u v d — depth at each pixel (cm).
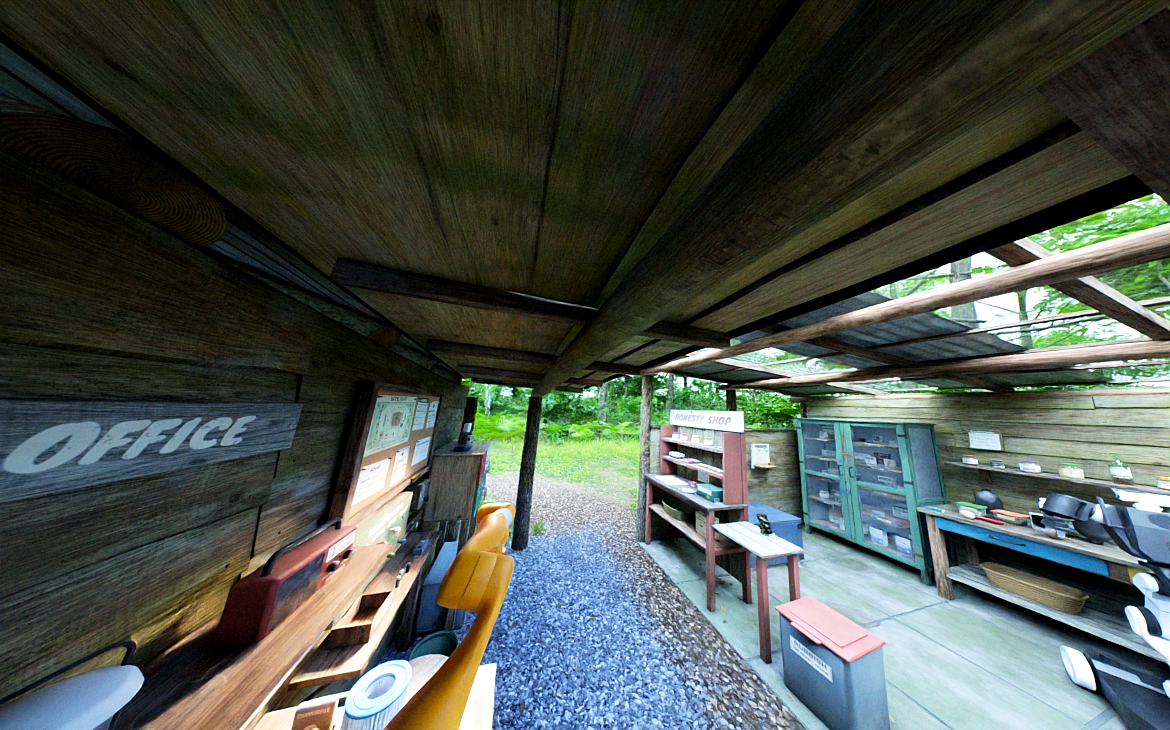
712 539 182.3
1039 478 198.5
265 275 104.6
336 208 47.3
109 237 30.0
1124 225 750.8
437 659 99.6
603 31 23.0
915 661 144.2
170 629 41.1
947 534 230.5
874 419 293.6
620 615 167.9
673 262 33.7
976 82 13.9
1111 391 178.3
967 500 227.8
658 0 21.3
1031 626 173.7
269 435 48.9
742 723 111.6
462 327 108.7
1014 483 208.2
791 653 126.8
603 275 63.6
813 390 358.3
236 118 32.9
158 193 39.8
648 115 29.5
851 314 116.7
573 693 120.4
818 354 206.6
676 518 230.7
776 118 19.5
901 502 262.7
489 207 44.2
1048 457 196.4
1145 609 125.5
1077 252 69.9
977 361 154.6
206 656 38.0
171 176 40.0
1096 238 746.8
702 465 226.3
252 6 23.1
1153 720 108.7
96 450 28.6
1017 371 188.9
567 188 38.9
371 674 54.4
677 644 148.3
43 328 26.2
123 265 31.2
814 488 315.2
